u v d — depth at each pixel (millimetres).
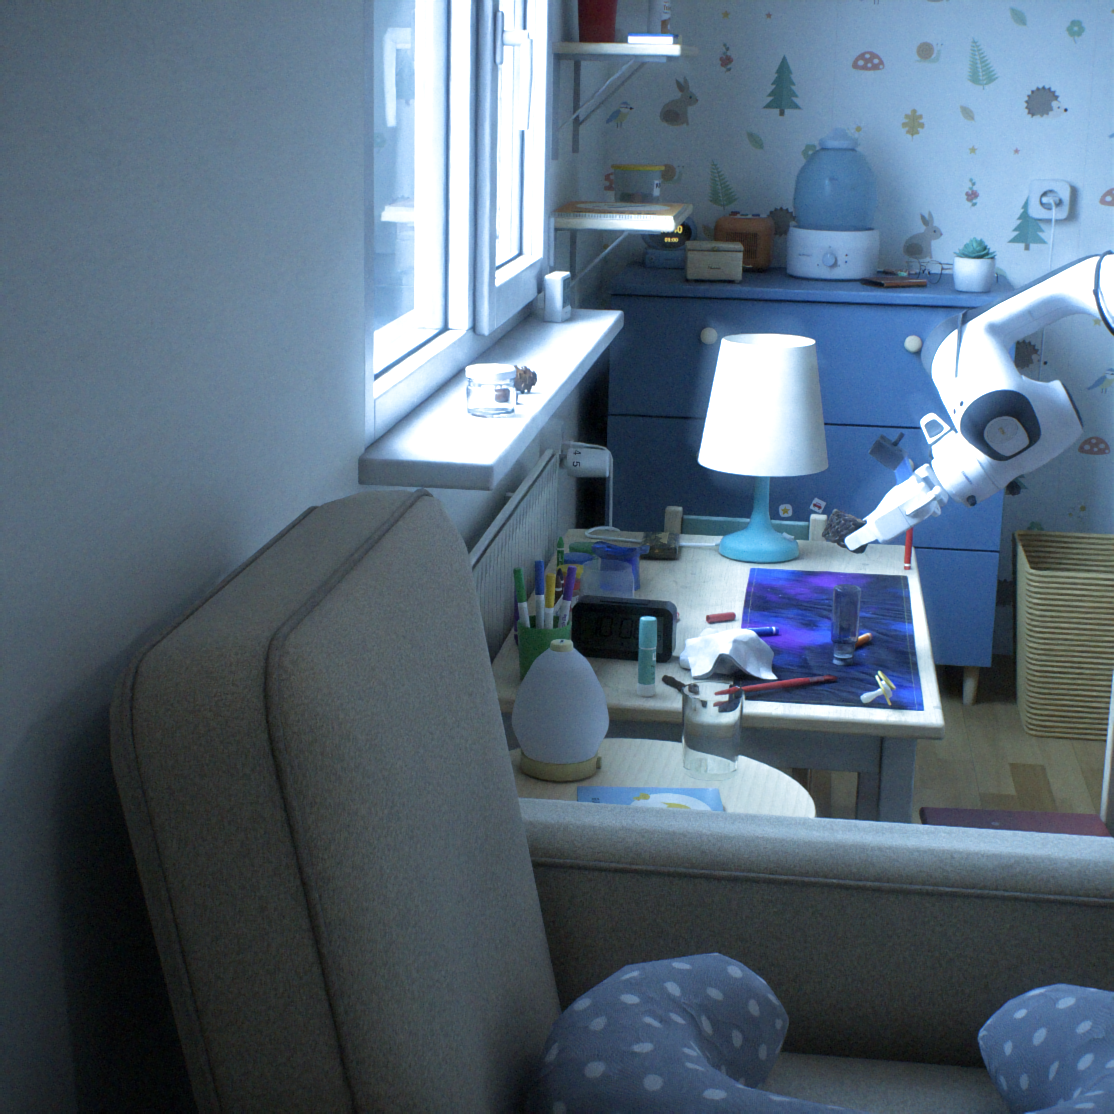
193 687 1201
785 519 3988
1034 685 3856
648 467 3999
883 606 2820
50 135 1222
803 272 4034
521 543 2900
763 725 2352
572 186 3764
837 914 1725
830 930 1729
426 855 1347
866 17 4157
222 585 1412
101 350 1329
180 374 1497
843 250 3995
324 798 1216
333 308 1959
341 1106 1244
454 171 2670
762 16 4183
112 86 1324
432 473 2093
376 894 1253
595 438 4395
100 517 1344
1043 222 4209
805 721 2345
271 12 1689
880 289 3893
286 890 1213
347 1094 1244
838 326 3885
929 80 4171
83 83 1272
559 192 3584
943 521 3948
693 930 1745
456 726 1489
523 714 2153
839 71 4190
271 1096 1244
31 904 1257
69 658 1300
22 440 1204
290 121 1766
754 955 1742
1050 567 4121
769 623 2722
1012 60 4140
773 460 2975
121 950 1432
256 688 1200
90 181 1293
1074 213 4197
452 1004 1362
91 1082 1384
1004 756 3775
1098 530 4347
